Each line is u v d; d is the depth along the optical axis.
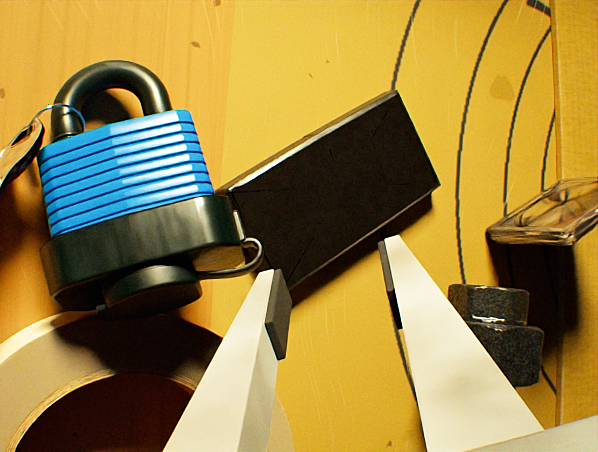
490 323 0.277
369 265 0.291
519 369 0.274
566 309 0.339
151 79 0.230
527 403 0.333
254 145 0.268
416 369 0.126
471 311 0.280
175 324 0.229
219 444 0.122
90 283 0.202
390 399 0.297
